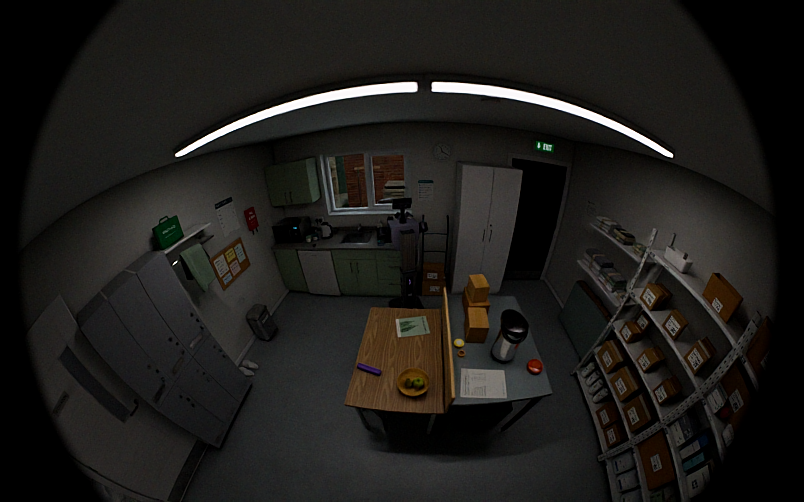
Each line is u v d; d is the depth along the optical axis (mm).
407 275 2264
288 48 296
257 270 2669
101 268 546
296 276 3201
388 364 1499
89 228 414
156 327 855
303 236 3050
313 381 2048
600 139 1299
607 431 947
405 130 2512
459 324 1607
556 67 338
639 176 1171
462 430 1543
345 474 1206
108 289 543
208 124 657
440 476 1181
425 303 3137
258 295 2676
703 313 436
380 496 1042
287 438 1437
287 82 519
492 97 813
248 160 2280
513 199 2375
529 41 256
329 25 243
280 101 672
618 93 305
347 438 1517
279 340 2532
